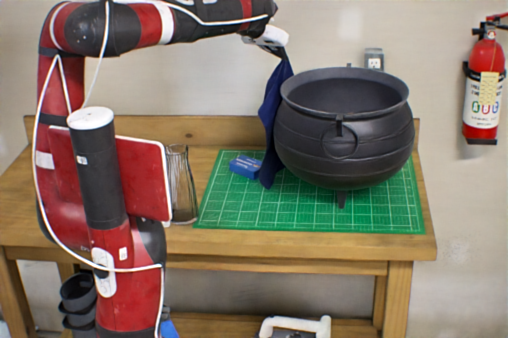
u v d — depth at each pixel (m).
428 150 2.142
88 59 2.126
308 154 1.693
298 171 1.747
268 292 2.497
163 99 2.165
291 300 2.503
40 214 1.404
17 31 2.104
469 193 2.199
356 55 2.018
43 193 1.393
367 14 1.953
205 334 2.375
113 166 1.207
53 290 2.625
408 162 2.031
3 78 2.193
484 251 2.302
